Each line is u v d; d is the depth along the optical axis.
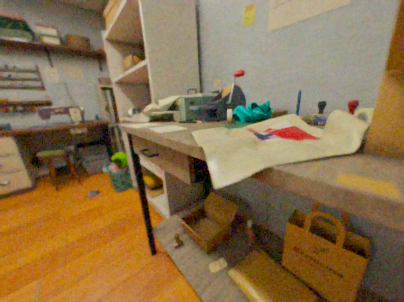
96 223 1.360
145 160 1.419
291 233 0.664
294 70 0.697
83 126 2.145
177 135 0.451
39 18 2.117
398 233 0.569
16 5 1.975
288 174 0.198
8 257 1.082
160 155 0.560
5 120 2.084
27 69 2.108
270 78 0.782
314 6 0.599
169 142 0.424
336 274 0.572
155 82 0.912
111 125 2.893
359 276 0.521
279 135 0.350
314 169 0.197
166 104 0.778
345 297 0.568
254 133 0.366
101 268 0.977
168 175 1.091
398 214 0.134
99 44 2.588
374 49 0.515
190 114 0.801
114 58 1.476
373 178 0.169
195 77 1.091
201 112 0.847
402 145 0.209
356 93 0.569
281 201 0.890
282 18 0.686
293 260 0.687
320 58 0.622
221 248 0.857
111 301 0.809
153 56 0.878
